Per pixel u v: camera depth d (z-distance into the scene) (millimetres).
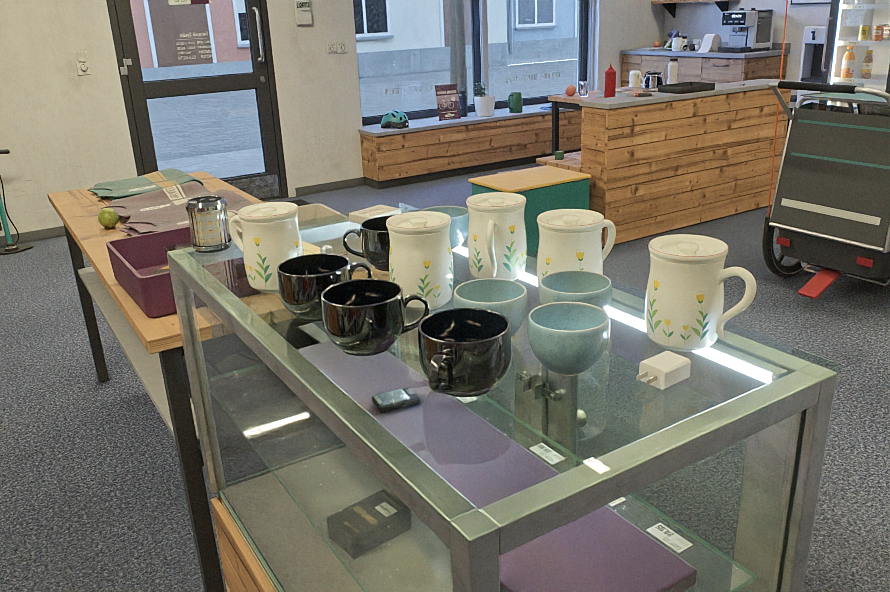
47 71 5019
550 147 7098
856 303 3578
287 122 5990
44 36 4955
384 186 6323
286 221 1108
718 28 7287
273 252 1109
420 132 6320
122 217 2411
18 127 5018
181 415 1629
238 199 2383
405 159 6315
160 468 2499
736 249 4421
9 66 4896
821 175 3404
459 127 6509
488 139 6702
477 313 858
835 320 3402
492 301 972
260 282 1127
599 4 7307
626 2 7478
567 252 991
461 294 952
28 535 2193
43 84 5027
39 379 3169
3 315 3898
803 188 3484
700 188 4858
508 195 1160
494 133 6719
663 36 7862
